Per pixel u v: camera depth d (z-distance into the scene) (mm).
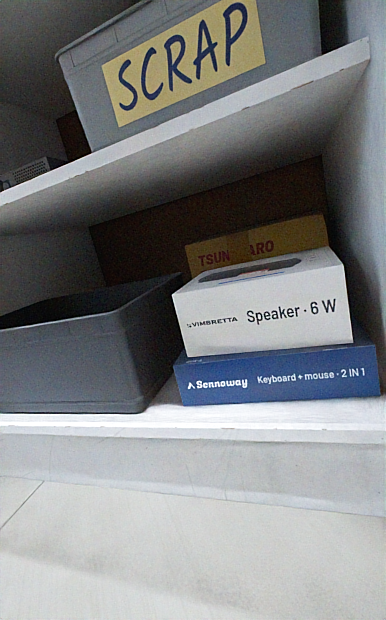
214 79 377
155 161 438
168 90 397
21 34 628
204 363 439
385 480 367
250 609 327
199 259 726
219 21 356
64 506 531
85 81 426
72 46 413
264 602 330
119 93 417
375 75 269
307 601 321
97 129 444
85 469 553
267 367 414
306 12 331
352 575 333
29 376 539
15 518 532
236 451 428
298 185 847
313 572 345
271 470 418
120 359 452
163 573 384
